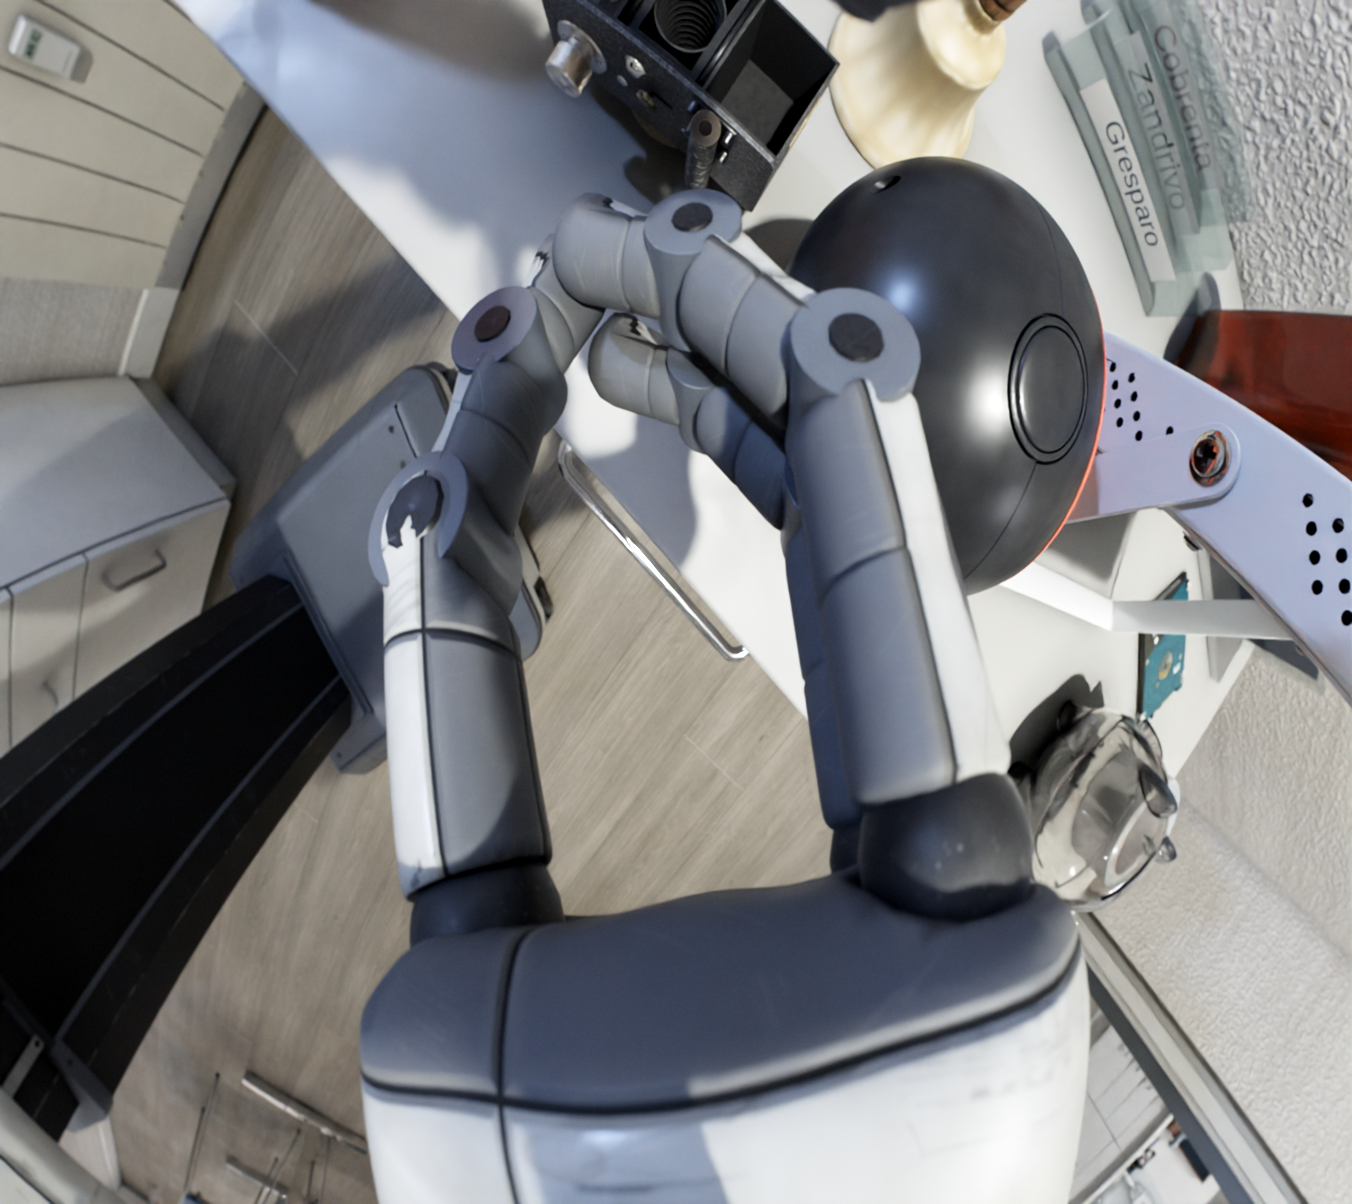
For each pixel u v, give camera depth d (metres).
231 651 0.473
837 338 0.055
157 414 0.555
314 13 0.095
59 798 0.202
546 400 0.083
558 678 1.102
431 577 0.059
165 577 0.557
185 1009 1.103
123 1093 1.141
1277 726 0.464
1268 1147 0.457
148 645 0.568
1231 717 0.560
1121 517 0.285
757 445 0.081
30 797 0.171
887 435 0.052
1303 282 0.193
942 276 0.080
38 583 0.268
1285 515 0.082
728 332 0.063
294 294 0.654
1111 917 0.870
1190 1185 2.040
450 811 0.051
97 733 0.256
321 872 1.095
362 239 0.668
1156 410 0.120
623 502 0.211
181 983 1.065
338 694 0.685
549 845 0.063
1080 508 0.147
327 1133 1.437
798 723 1.309
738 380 0.066
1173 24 0.141
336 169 0.125
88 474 0.378
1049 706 0.325
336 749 0.759
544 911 0.056
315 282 0.663
